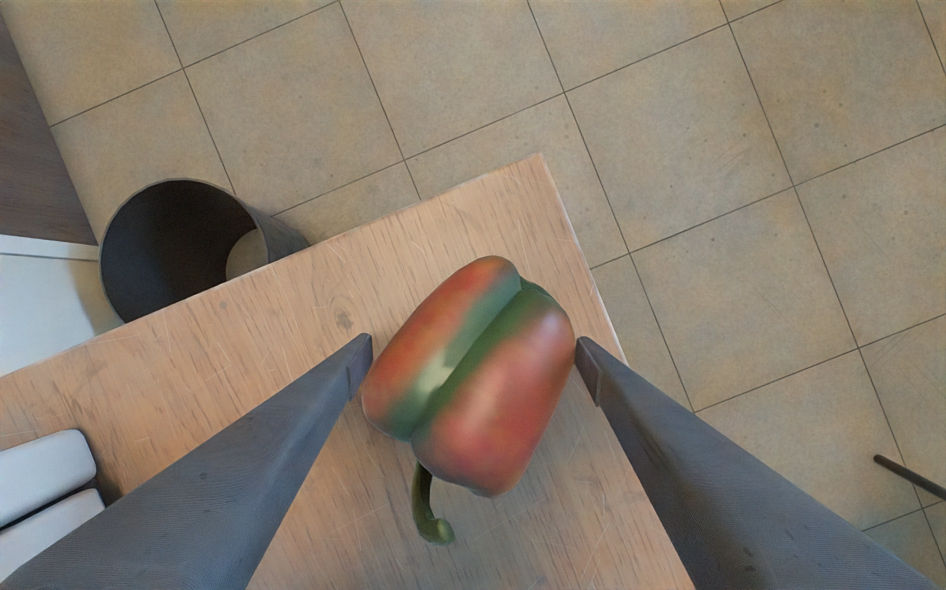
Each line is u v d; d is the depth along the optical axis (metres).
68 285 0.679
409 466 0.213
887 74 0.925
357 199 0.961
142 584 0.061
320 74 0.956
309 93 0.958
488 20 0.944
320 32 0.954
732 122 0.936
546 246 0.209
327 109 0.958
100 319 0.711
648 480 0.097
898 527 0.946
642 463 0.100
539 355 0.145
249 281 0.213
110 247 0.677
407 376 0.146
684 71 0.936
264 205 0.966
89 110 0.972
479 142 0.951
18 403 0.217
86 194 0.976
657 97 0.938
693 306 0.947
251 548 0.078
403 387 0.146
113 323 0.733
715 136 0.937
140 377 0.215
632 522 0.211
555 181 0.948
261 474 0.086
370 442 0.213
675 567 0.211
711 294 0.945
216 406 0.215
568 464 0.211
